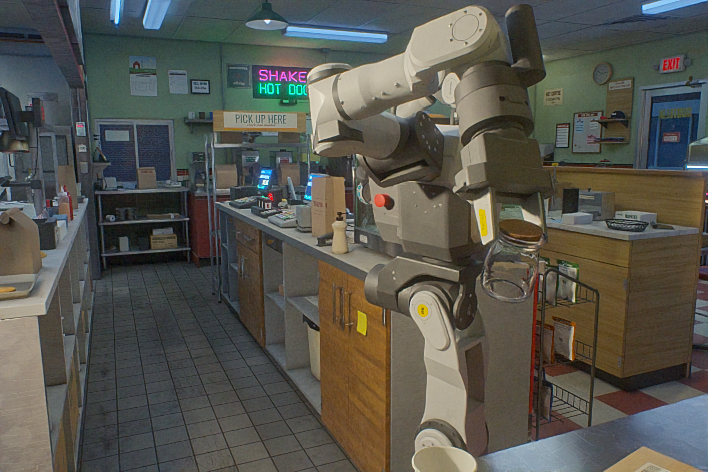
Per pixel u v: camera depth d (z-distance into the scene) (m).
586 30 6.430
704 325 4.262
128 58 6.556
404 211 1.271
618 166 7.665
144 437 2.657
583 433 0.928
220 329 4.259
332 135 0.822
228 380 3.310
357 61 7.717
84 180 5.761
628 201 3.562
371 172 1.139
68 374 2.167
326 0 5.059
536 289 2.149
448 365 1.290
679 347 3.219
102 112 6.526
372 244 2.327
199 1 5.060
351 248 2.468
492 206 0.615
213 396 3.095
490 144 0.629
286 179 5.194
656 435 0.920
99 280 5.920
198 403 3.011
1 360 1.442
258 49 7.149
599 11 5.549
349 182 7.125
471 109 0.652
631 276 2.972
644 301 3.042
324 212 2.686
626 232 3.004
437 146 1.110
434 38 0.688
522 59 0.658
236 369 3.476
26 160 5.581
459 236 1.220
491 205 0.614
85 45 6.359
